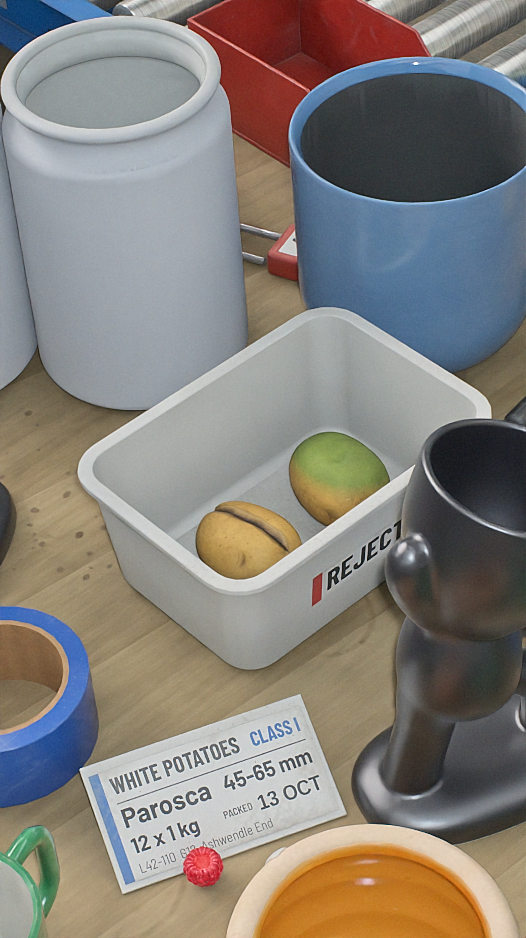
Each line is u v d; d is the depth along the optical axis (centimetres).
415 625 98.0
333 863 95.3
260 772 106.0
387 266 120.9
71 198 117.9
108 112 129.1
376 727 110.0
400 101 130.2
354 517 109.2
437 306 122.8
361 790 105.5
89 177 116.7
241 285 129.2
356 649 114.1
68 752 107.1
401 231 118.8
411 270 120.8
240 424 121.4
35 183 118.8
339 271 123.3
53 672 111.7
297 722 107.3
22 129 119.3
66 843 105.5
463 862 91.7
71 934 101.5
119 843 103.8
